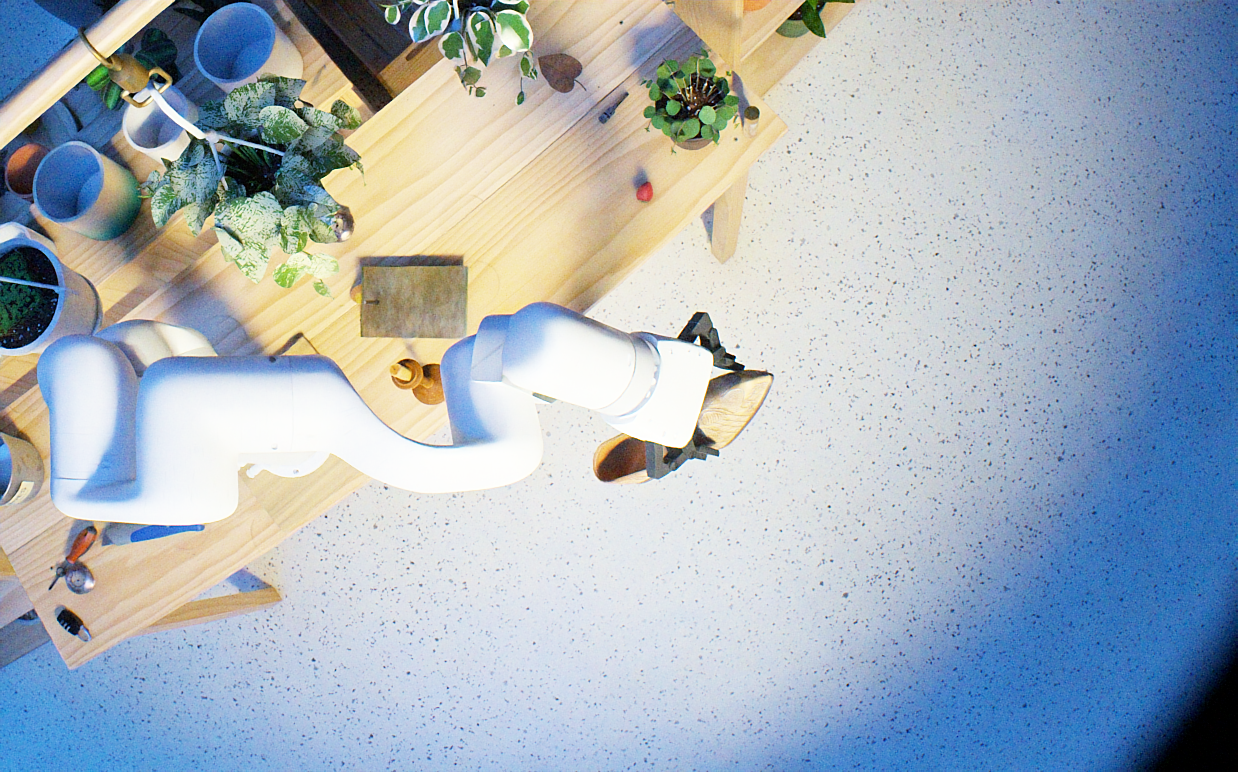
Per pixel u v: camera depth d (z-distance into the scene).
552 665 1.716
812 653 1.522
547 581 1.800
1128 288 1.523
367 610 1.904
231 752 1.850
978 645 1.372
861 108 1.939
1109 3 1.757
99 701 2.000
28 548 1.457
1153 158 1.591
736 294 1.900
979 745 1.264
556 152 1.420
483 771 1.657
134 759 1.908
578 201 1.379
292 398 0.798
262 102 1.183
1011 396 1.564
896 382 1.687
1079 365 1.517
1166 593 1.203
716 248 1.873
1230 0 1.601
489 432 0.780
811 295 1.834
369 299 1.423
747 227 1.945
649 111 1.282
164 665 1.993
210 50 1.535
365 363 1.398
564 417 1.935
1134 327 1.485
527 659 1.740
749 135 1.306
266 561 2.026
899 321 1.734
